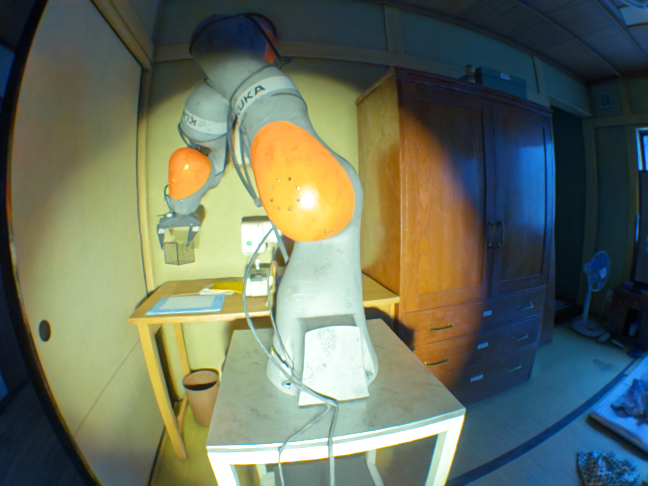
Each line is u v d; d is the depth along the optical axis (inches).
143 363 45.32
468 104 44.85
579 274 95.60
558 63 71.06
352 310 21.39
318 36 55.15
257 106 20.14
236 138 54.68
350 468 32.12
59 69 20.35
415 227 45.46
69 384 22.60
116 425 30.43
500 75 49.09
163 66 48.79
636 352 54.48
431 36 60.87
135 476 30.40
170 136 51.72
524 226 51.74
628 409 34.07
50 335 21.12
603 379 50.67
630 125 63.48
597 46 51.24
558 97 73.80
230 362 24.96
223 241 57.31
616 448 28.90
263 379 22.47
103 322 33.44
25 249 18.57
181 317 37.16
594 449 31.83
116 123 38.17
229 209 56.71
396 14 57.60
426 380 21.46
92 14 23.17
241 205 57.16
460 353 51.80
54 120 21.80
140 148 49.54
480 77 49.14
